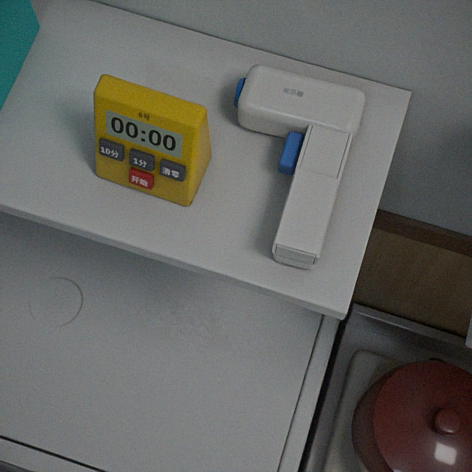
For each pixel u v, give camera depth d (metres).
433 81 0.607
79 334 0.850
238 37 0.638
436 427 0.841
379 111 0.616
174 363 0.837
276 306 0.863
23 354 0.841
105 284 0.873
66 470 0.794
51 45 0.640
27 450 0.802
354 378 1.042
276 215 0.579
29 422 0.813
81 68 0.631
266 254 0.567
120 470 0.794
